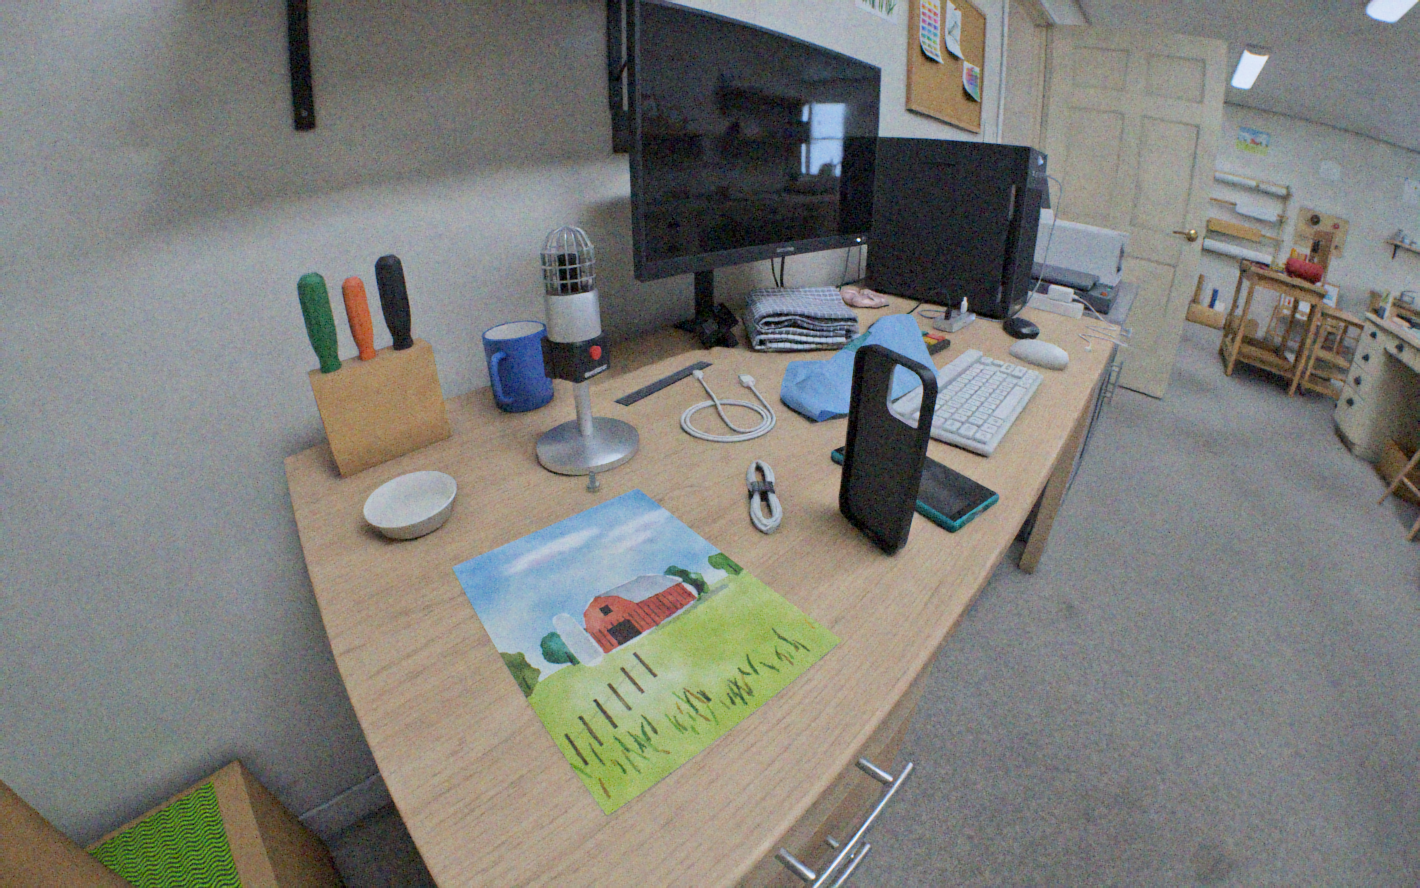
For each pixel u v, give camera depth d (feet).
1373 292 10.099
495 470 1.687
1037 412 2.106
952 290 3.592
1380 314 5.923
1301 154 10.741
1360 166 9.320
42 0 0.568
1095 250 4.734
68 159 0.870
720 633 1.104
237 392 1.616
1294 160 10.999
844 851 0.960
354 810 2.417
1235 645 3.464
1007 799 2.720
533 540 1.370
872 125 2.753
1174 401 8.429
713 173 2.057
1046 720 3.203
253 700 1.890
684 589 1.223
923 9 4.080
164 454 1.431
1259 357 9.514
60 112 0.787
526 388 2.035
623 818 0.734
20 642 0.979
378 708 0.867
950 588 1.209
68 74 0.758
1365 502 5.097
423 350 1.710
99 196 1.003
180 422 1.459
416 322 2.124
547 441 1.755
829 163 2.582
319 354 1.476
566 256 1.444
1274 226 12.312
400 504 1.473
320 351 1.470
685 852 0.687
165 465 1.441
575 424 1.855
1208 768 2.560
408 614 1.102
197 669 1.652
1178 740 2.823
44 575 1.071
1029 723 3.203
